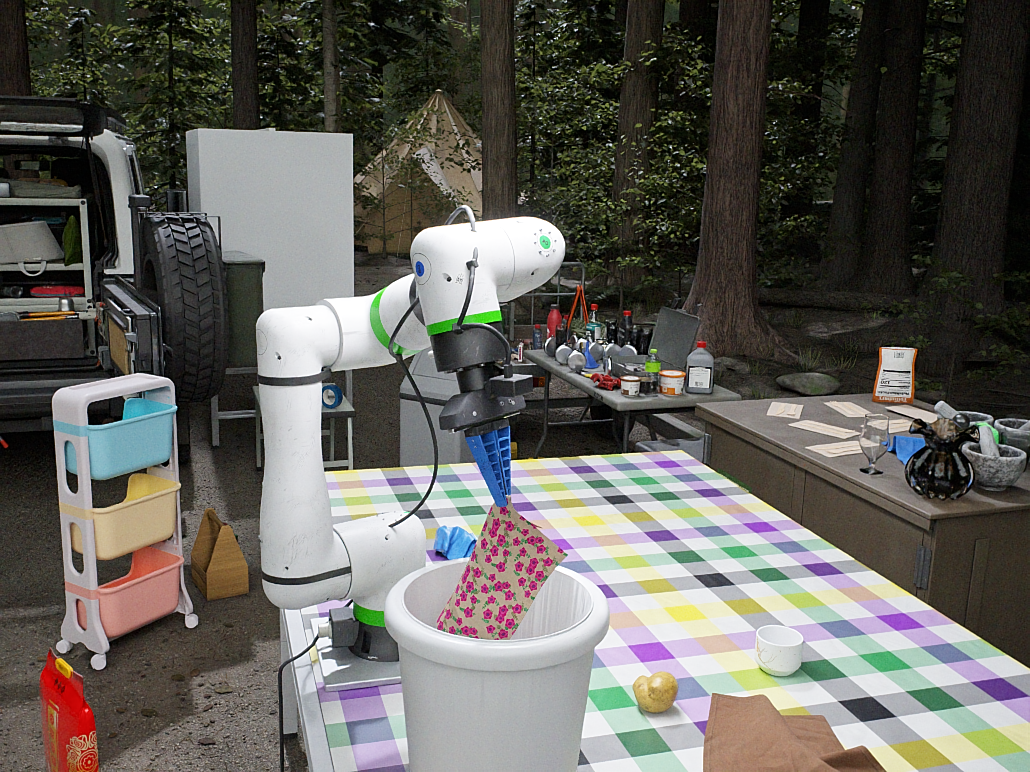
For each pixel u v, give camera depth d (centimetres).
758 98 871.5
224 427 648.9
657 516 267.1
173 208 772.3
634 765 156.7
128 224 477.2
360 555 176.4
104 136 470.6
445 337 134.2
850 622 208.0
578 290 590.0
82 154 718.6
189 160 654.1
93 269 522.1
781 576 230.3
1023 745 165.1
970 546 243.6
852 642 199.3
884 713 173.6
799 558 241.2
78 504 334.8
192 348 399.3
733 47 862.3
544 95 1215.6
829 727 168.6
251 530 473.0
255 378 791.3
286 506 168.4
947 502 245.0
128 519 343.5
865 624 207.3
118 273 477.6
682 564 235.6
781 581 227.6
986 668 190.3
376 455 597.5
